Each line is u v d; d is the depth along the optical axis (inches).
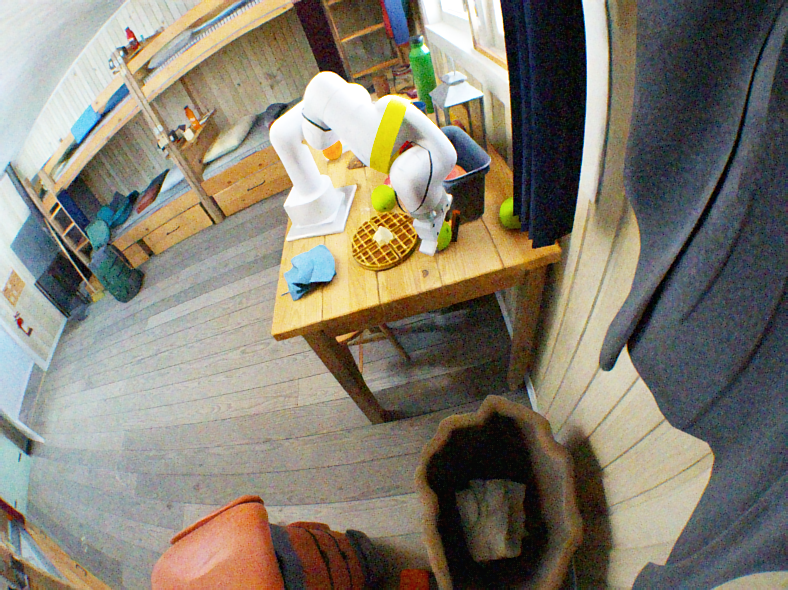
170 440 63.94
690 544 4.26
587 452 24.70
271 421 58.29
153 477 59.57
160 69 71.53
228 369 69.72
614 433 19.08
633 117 6.76
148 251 123.25
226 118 117.01
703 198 5.29
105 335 104.96
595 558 21.43
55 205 101.85
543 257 23.65
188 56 69.99
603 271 18.24
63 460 74.84
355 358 59.86
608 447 20.17
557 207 14.03
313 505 46.80
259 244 93.81
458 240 27.55
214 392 67.35
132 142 115.79
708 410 6.16
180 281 100.96
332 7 90.09
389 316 31.62
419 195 19.48
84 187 120.86
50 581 21.62
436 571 20.11
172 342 83.62
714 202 4.81
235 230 105.01
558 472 23.46
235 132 100.82
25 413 110.68
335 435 52.57
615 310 17.47
